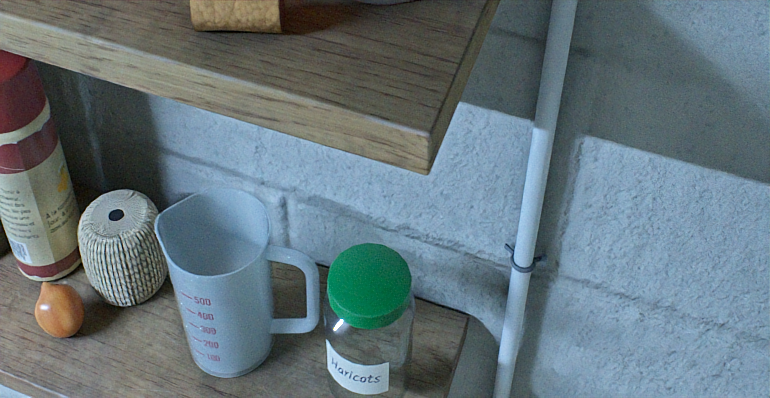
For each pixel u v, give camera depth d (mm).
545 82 561
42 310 698
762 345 654
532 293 713
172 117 755
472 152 646
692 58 540
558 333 730
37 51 421
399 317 622
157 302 751
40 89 676
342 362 641
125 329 730
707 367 688
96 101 782
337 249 774
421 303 757
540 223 661
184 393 687
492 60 593
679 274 643
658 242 633
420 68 391
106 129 799
